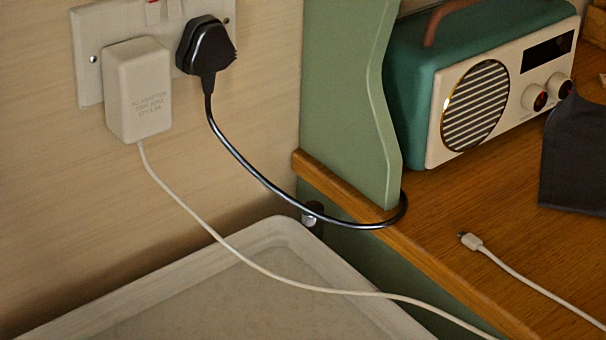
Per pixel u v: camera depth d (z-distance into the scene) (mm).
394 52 807
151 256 791
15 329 716
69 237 721
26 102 650
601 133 927
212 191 815
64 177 696
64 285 735
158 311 740
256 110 817
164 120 686
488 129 868
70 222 716
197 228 819
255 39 785
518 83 877
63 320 692
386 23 734
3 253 683
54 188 694
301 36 823
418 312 785
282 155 864
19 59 633
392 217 773
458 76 800
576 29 918
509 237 767
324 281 786
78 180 707
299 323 738
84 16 647
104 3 658
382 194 784
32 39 635
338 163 826
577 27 918
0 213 668
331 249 786
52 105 666
